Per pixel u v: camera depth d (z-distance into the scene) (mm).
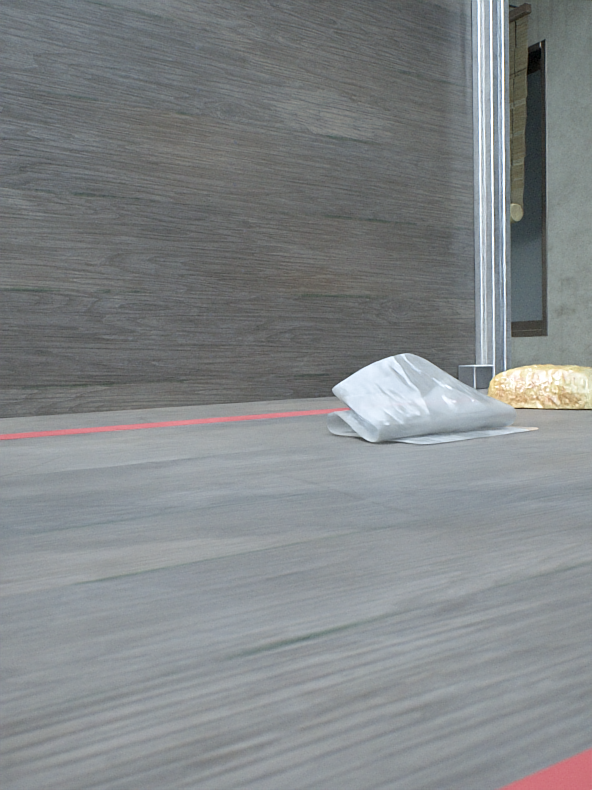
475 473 388
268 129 979
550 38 2640
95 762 121
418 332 1129
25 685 150
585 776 114
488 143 1147
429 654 161
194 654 164
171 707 140
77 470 432
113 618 187
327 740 126
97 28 856
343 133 1042
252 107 965
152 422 723
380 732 129
